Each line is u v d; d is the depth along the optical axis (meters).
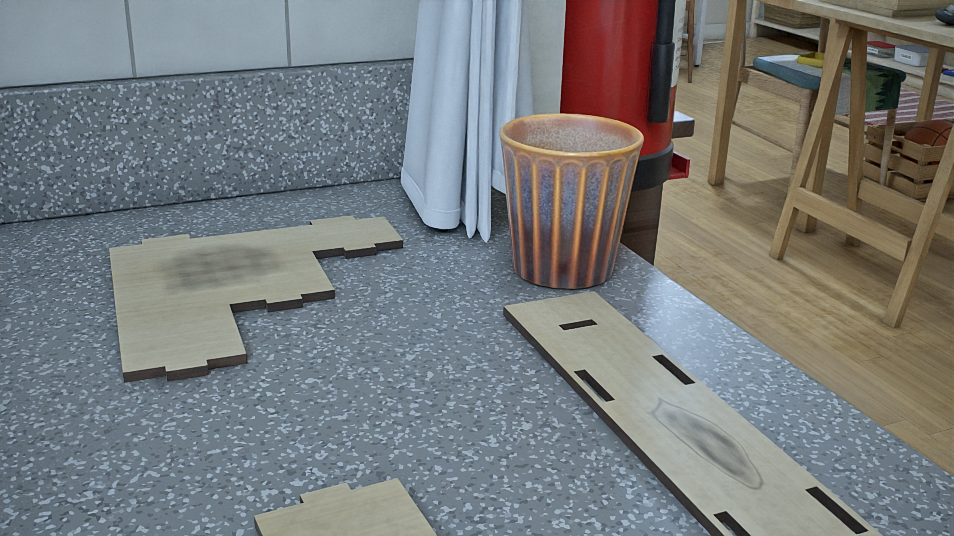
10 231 0.650
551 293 0.581
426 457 0.426
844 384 2.293
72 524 0.378
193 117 0.683
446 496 0.401
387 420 0.452
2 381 0.474
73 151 0.660
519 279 0.598
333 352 0.509
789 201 2.923
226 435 0.437
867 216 3.336
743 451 0.424
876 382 2.305
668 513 0.394
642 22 0.852
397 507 0.384
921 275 2.887
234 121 0.696
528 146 0.547
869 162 3.666
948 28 2.374
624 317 0.541
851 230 2.697
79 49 0.647
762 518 0.382
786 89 3.315
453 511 0.392
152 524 0.380
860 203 3.014
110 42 0.654
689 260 2.949
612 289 0.588
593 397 0.463
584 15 0.850
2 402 0.457
